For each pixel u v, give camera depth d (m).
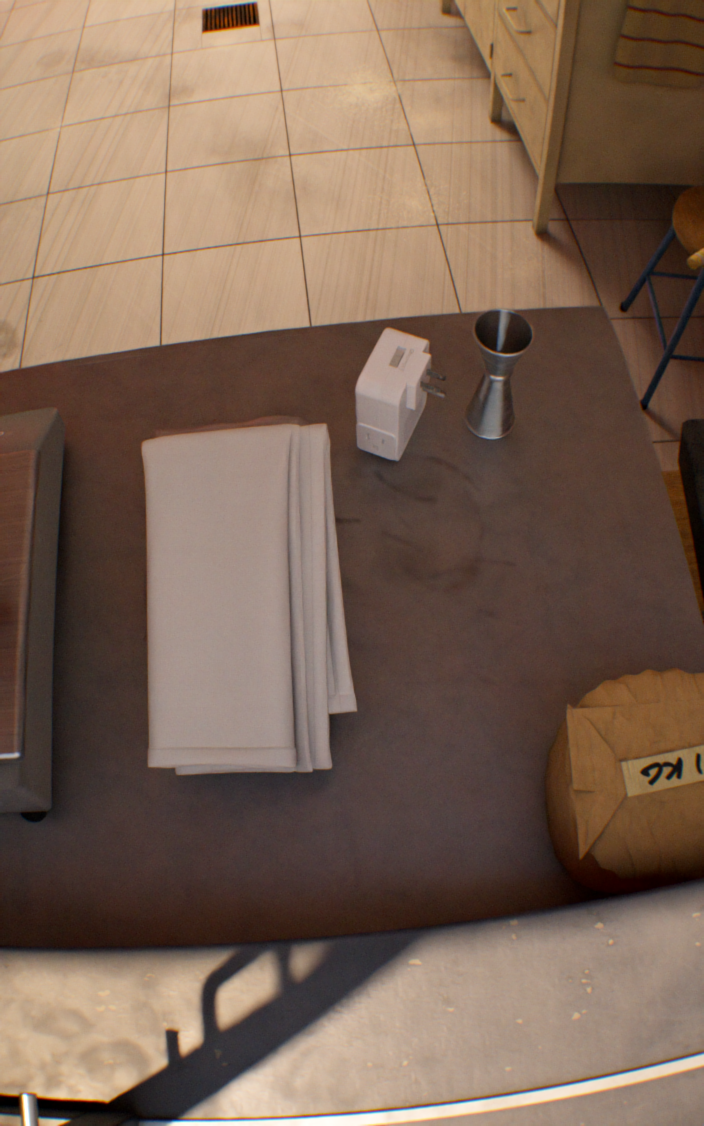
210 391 0.761
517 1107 0.394
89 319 2.009
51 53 2.614
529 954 0.430
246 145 2.240
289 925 0.572
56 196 2.231
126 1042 0.429
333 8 2.563
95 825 0.613
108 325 1.993
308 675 0.593
